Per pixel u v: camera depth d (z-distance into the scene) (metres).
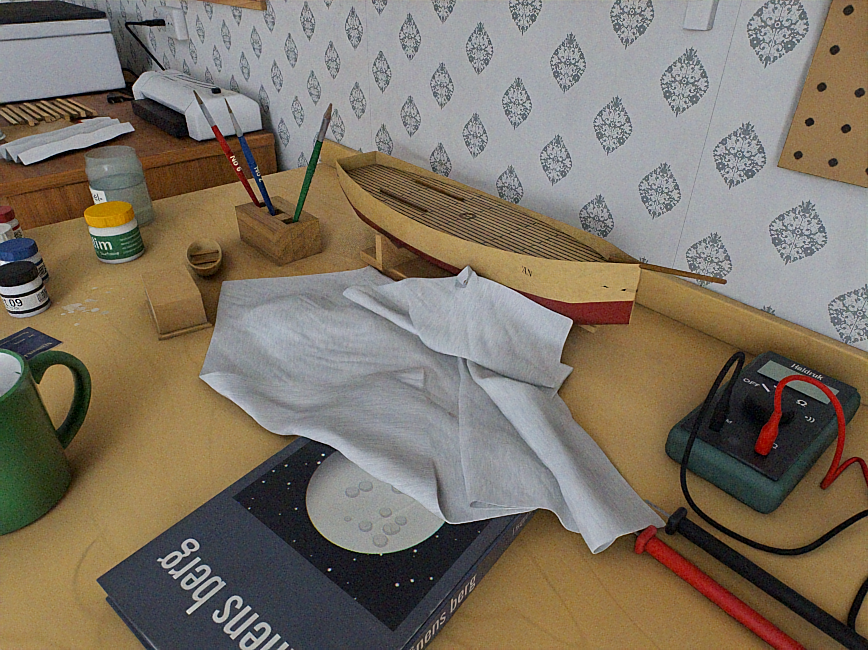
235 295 0.629
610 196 0.625
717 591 0.332
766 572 0.341
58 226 0.784
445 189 0.673
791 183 0.488
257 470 0.395
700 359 0.539
